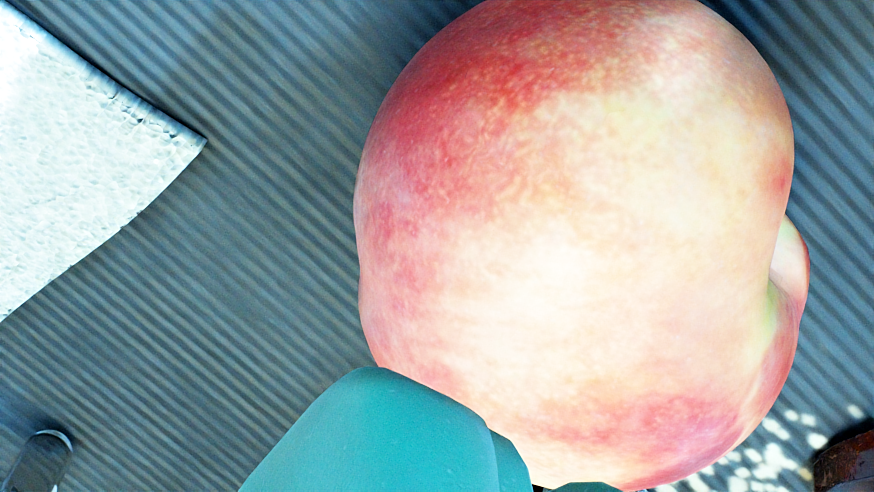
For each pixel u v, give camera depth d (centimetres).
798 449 36.0
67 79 33.0
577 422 25.4
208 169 34.4
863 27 29.1
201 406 39.2
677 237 24.1
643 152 23.8
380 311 26.5
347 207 34.3
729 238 24.5
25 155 34.6
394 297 26.0
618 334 24.7
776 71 30.1
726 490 37.3
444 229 24.7
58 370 39.5
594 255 24.1
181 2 31.9
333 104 32.7
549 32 25.0
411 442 8.9
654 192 23.8
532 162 24.0
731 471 36.9
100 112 33.4
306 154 33.6
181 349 38.1
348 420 9.3
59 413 40.5
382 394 9.2
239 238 35.5
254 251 35.7
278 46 32.0
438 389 26.2
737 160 24.3
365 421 9.1
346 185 33.9
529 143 24.1
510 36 25.4
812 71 29.9
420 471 8.7
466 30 26.5
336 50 31.8
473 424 9.3
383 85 32.1
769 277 27.9
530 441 25.9
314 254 35.3
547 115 24.1
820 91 30.1
